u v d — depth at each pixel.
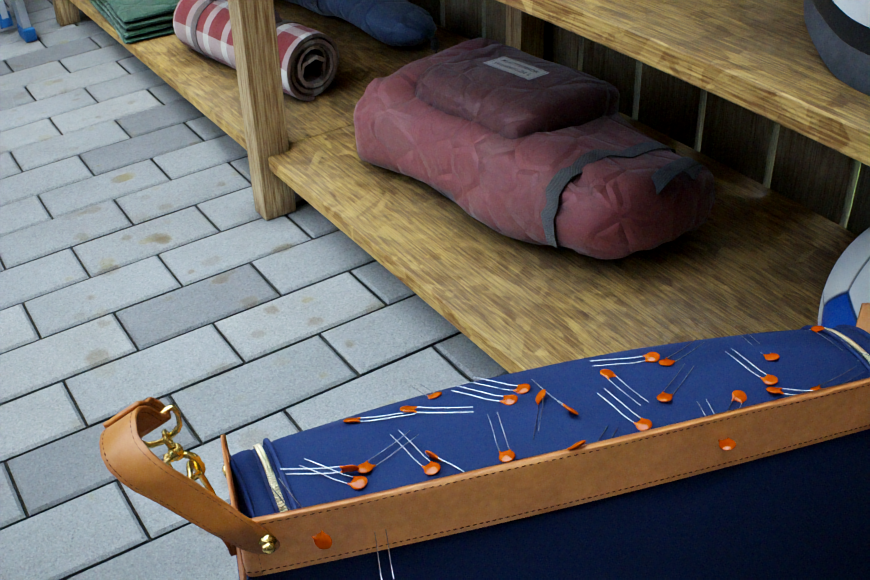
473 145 1.142
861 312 0.560
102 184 1.547
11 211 1.487
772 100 0.597
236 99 1.549
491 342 1.016
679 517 0.494
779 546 0.532
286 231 1.404
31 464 1.025
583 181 1.048
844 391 0.474
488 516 0.453
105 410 1.095
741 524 0.511
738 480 0.493
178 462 1.025
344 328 1.209
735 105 1.293
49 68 1.990
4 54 2.082
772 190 1.260
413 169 1.243
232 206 1.469
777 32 0.677
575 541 0.481
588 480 0.459
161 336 1.209
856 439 0.503
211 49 1.626
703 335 1.012
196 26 1.639
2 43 2.144
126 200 1.498
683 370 0.530
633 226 1.042
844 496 0.528
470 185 1.154
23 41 2.145
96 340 1.204
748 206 1.227
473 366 1.142
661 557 0.506
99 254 1.372
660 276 1.103
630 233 1.044
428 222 1.214
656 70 1.399
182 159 1.605
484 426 0.497
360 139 1.285
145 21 1.790
